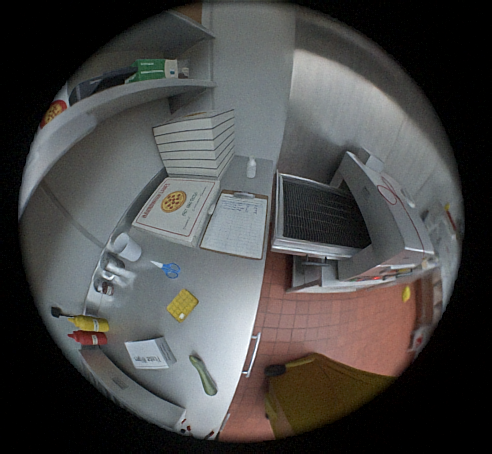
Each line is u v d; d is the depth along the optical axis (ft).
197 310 1.006
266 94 1.555
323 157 2.281
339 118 1.451
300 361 1.871
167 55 0.589
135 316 0.832
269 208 1.792
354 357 1.408
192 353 0.709
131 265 1.203
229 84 1.472
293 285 3.207
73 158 0.388
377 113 0.867
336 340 2.222
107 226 1.130
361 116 1.159
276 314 3.169
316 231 1.688
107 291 0.804
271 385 1.130
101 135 0.659
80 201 0.641
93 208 0.862
